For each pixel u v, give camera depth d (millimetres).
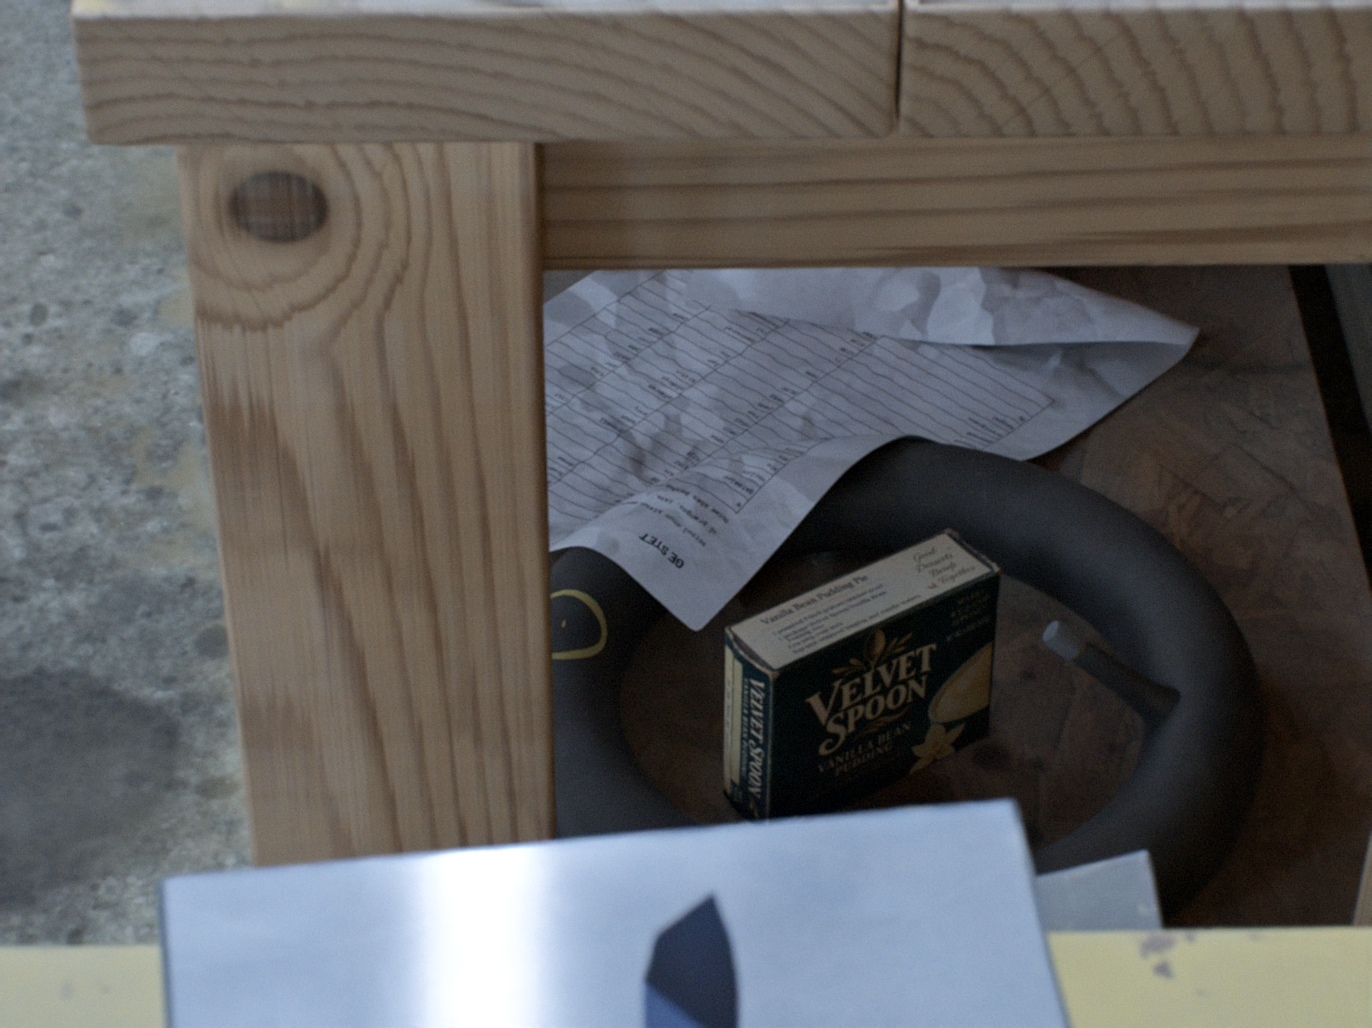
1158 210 921
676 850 480
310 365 900
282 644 964
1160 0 800
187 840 1837
